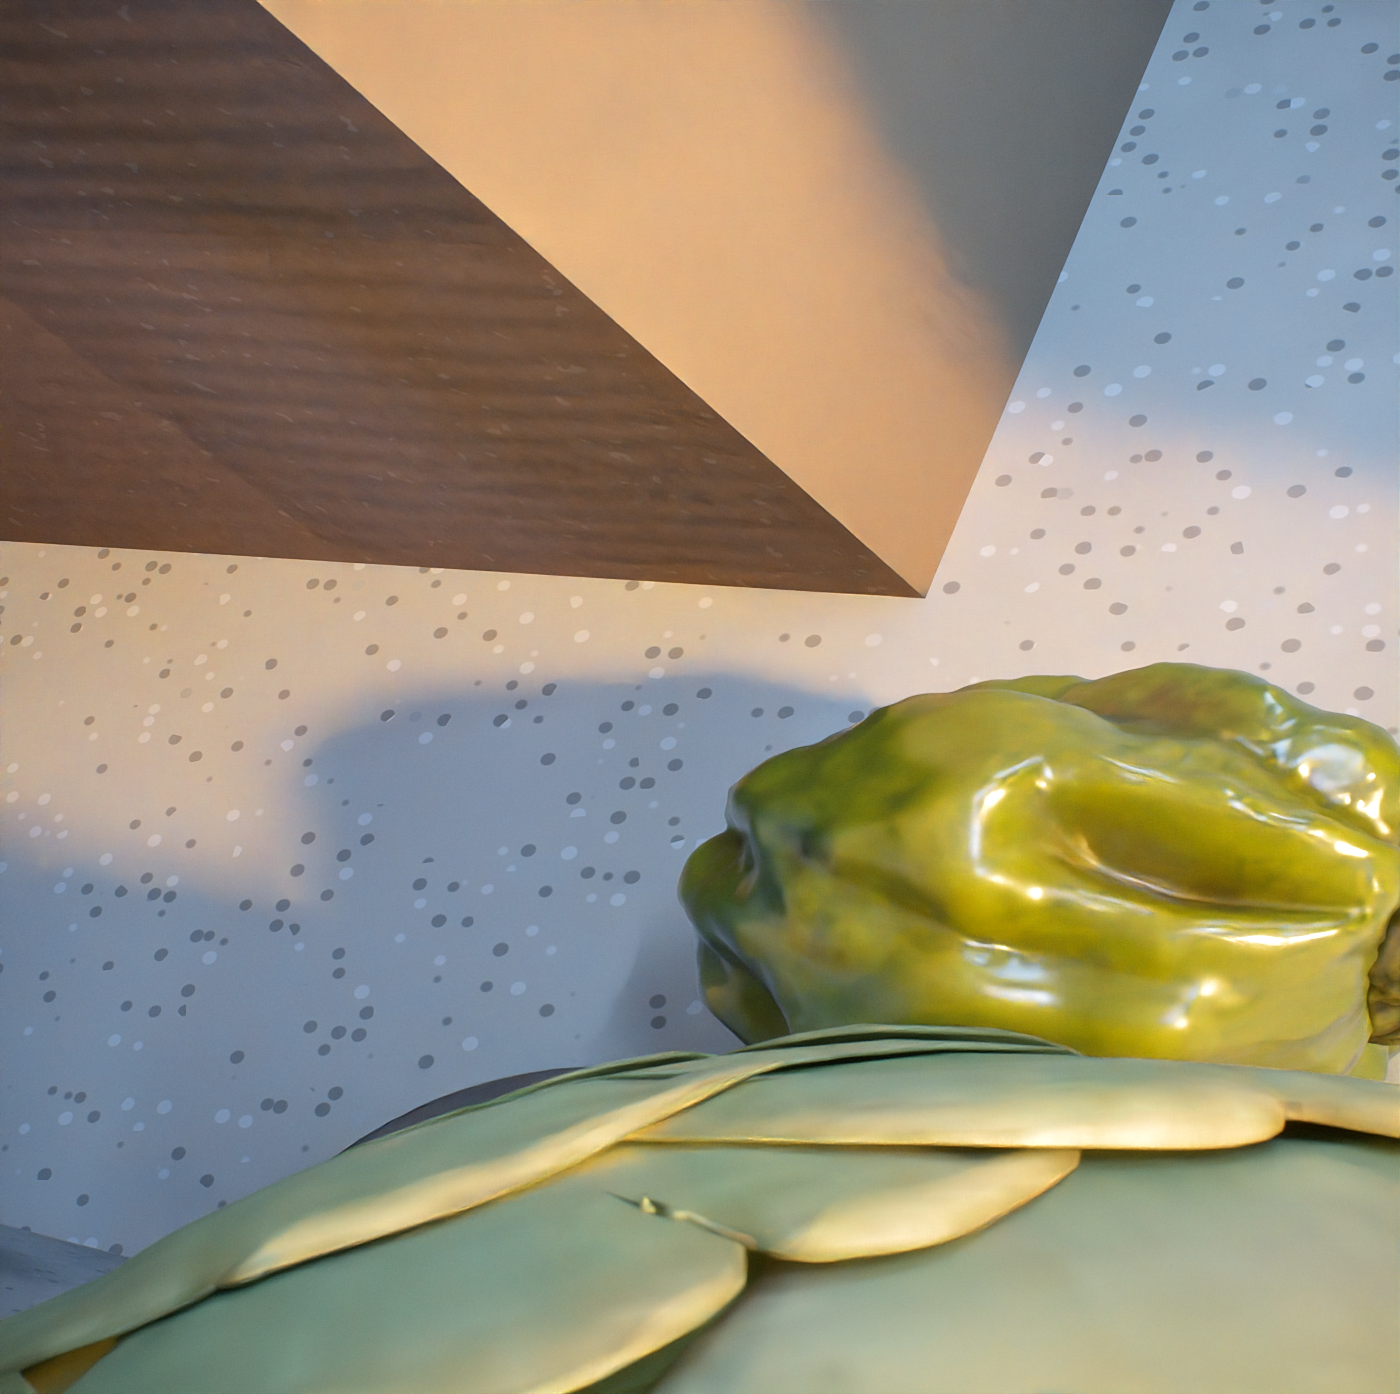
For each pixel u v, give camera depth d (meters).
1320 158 0.196
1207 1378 0.058
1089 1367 0.059
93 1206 0.196
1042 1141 0.071
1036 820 0.136
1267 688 0.142
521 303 0.156
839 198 0.174
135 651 0.227
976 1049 0.093
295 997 0.198
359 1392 0.061
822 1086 0.078
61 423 0.209
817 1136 0.072
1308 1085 0.079
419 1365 0.061
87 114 0.149
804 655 0.193
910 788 0.137
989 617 0.187
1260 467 0.183
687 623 0.200
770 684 0.193
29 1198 0.199
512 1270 0.066
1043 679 0.151
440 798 0.202
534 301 0.155
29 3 0.137
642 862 0.190
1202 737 0.140
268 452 0.200
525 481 0.188
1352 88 0.198
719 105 0.161
